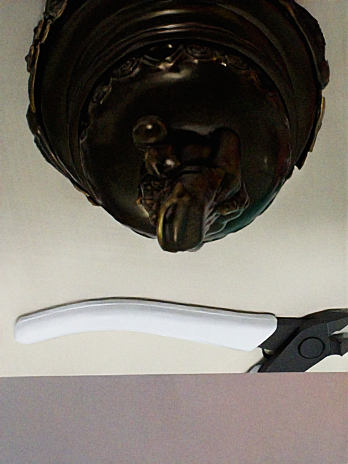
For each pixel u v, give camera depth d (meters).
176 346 0.429
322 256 0.418
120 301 0.411
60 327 0.405
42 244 0.399
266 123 0.285
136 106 0.277
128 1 0.297
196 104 0.277
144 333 0.424
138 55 0.282
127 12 0.298
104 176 0.285
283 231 0.410
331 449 0.063
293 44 0.310
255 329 0.418
